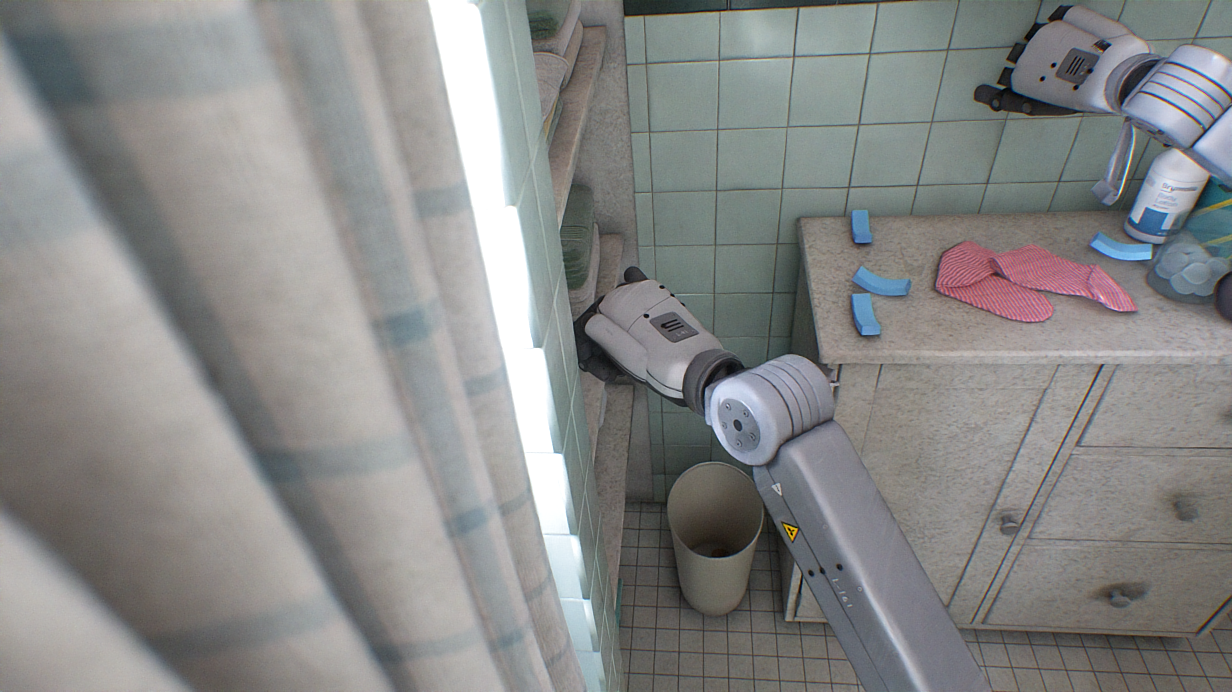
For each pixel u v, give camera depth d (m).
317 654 0.152
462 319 0.291
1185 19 1.035
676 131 1.215
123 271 0.090
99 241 0.087
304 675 0.156
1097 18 0.882
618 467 1.450
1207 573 1.313
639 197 1.302
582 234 1.118
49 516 0.112
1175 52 0.768
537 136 0.489
